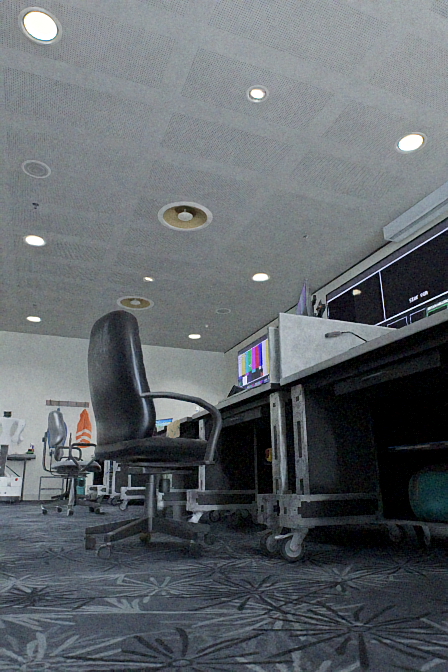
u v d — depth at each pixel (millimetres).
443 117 3561
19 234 5226
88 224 5046
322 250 5670
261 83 3255
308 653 839
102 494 6684
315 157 4025
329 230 5214
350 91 3324
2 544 2323
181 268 6121
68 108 3453
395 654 822
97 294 6938
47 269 6102
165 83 3247
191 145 3868
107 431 2208
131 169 4159
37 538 2586
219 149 3923
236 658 819
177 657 826
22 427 7301
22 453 8128
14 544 2329
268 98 3388
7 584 1414
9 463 8008
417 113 3524
